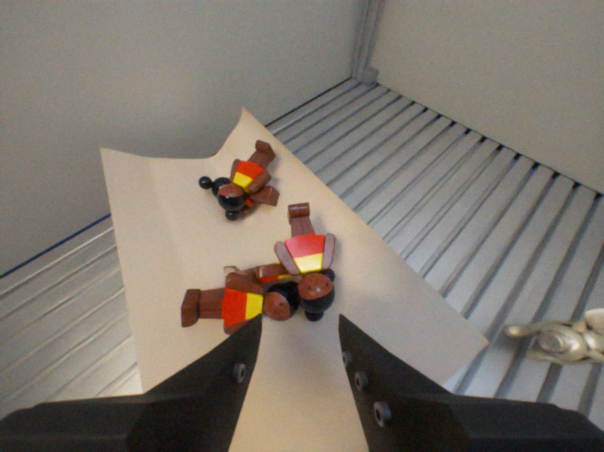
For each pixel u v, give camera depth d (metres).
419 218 0.346
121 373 0.246
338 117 0.468
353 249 0.206
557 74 0.327
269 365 0.163
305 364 0.163
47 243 0.314
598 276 0.303
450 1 0.362
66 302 0.288
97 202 0.325
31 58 0.206
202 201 0.267
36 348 0.262
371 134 0.460
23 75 0.209
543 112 0.362
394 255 0.189
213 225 0.248
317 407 0.145
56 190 0.282
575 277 0.301
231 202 0.224
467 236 0.331
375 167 0.406
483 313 0.278
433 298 0.170
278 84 0.413
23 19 0.190
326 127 0.452
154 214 0.229
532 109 0.369
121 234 0.197
